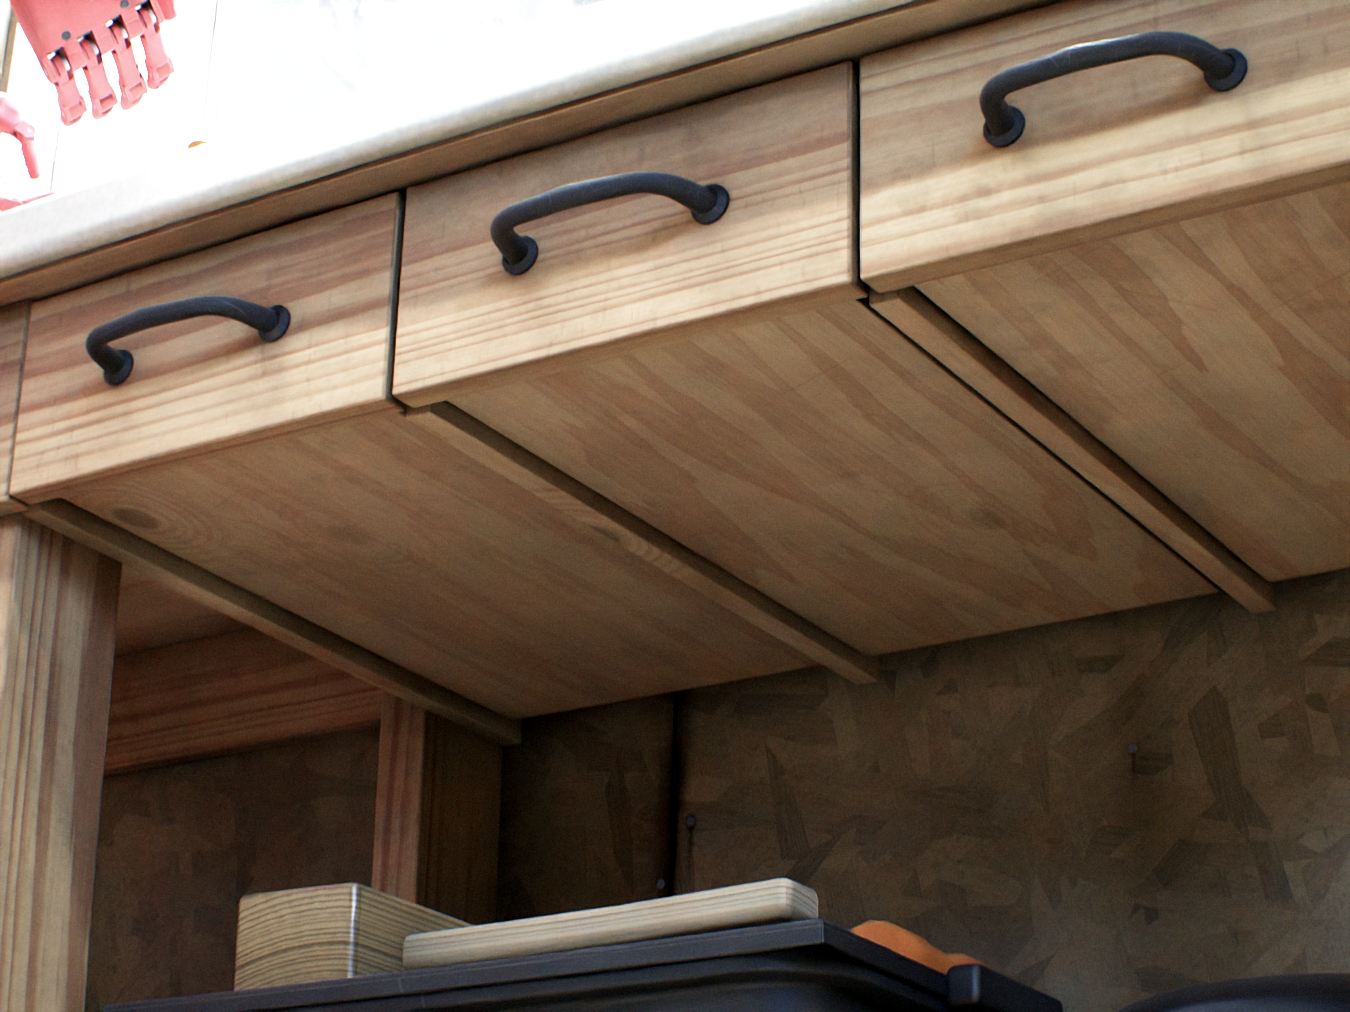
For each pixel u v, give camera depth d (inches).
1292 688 70.08
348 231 62.65
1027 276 55.34
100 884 88.50
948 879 73.37
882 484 64.57
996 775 73.61
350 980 60.40
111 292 66.06
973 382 58.93
